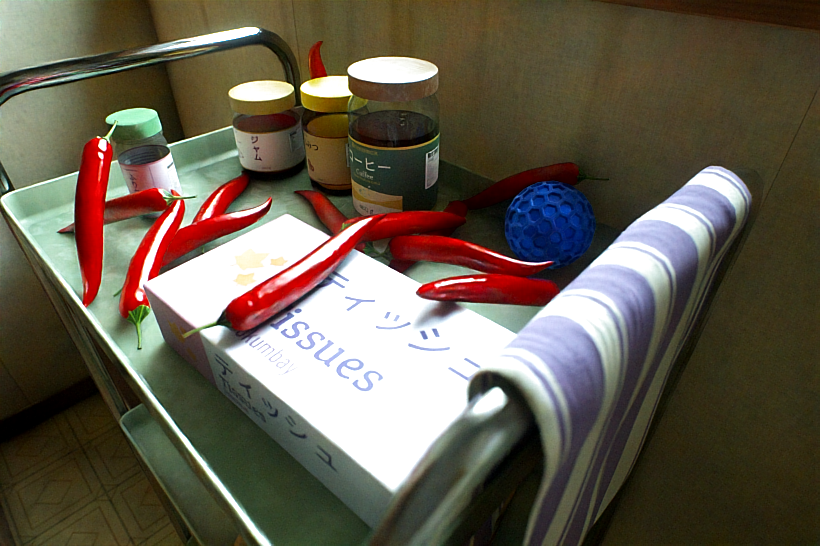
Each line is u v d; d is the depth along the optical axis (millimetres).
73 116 974
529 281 332
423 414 244
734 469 479
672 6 337
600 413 186
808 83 321
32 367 1126
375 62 415
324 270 314
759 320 405
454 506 143
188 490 597
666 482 547
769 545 487
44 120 945
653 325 203
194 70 958
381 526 146
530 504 584
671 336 244
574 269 419
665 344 243
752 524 491
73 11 905
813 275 364
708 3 322
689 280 223
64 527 999
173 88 1068
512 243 403
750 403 440
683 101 377
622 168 433
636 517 604
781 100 335
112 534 988
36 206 477
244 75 830
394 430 237
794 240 363
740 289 405
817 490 430
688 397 482
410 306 306
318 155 490
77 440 1154
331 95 457
